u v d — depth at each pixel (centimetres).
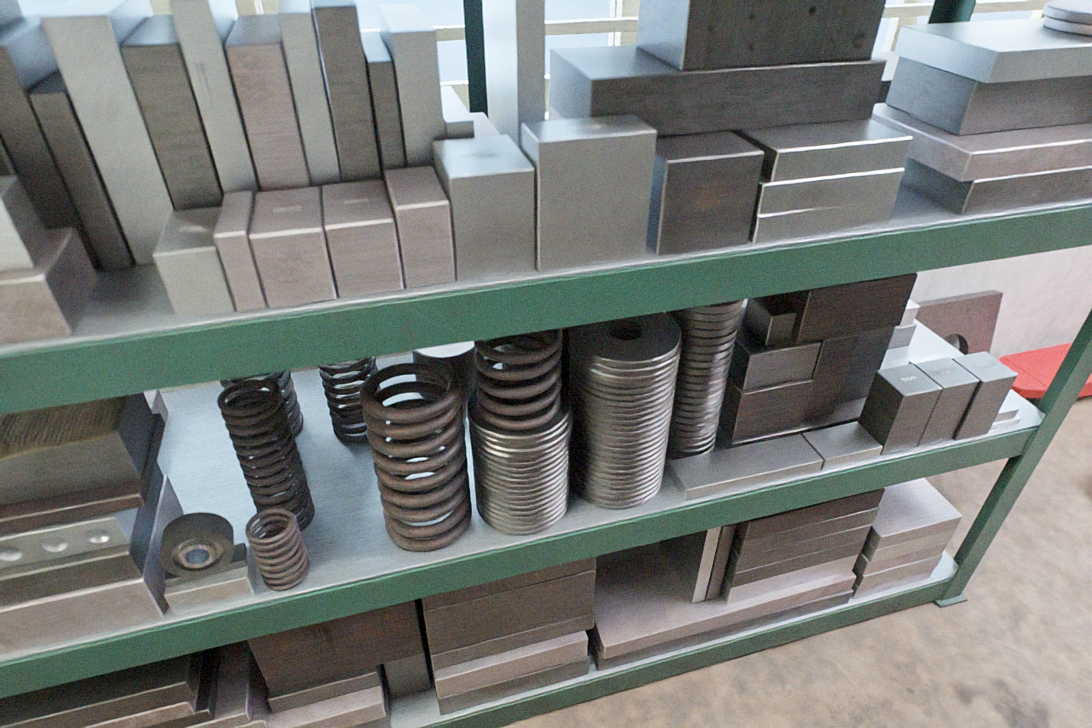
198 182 63.8
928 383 95.9
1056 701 116.7
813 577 118.5
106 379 58.6
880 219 74.4
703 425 95.3
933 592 129.6
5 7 63.1
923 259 78.2
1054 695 117.6
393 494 81.3
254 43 59.1
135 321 58.7
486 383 77.4
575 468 91.8
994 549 143.0
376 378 78.5
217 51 58.3
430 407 73.4
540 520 87.2
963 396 97.7
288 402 101.0
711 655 118.8
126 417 71.0
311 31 59.6
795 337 93.8
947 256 79.0
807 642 125.5
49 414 69.3
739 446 100.0
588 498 92.4
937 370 98.4
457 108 71.3
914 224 75.6
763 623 119.4
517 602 99.0
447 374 78.6
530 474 81.8
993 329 176.5
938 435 101.6
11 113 57.1
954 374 97.7
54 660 75.6
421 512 82.3
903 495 121.9
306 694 98.7
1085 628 128.1
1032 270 175.2
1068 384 100.9
